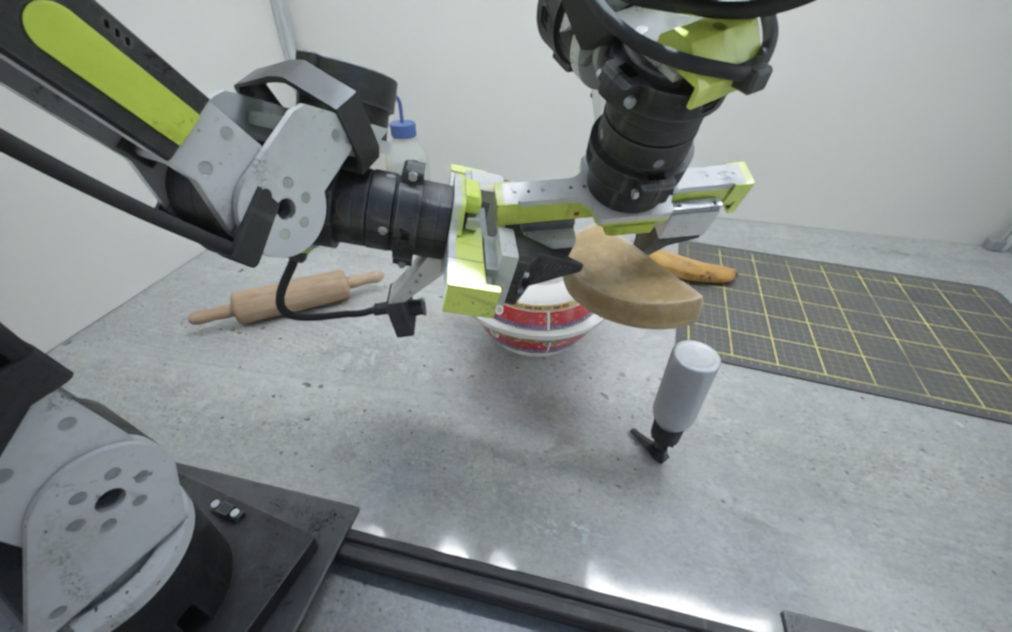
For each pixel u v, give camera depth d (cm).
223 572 27.7
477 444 41.8
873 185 73.0
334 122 24.6
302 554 29.9
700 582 32.5
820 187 75.0
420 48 75.9
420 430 43.0
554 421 44.1
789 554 34.2
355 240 30.4
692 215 31.7
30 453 17.5
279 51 78.8
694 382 32.4
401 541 32.7
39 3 13.7
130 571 22.7
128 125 16.7
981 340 54.5
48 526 18.4
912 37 60.8
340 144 25.4
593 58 24.8
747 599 31.7
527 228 32.1
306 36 79.0
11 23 13.4
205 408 44.9
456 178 32.1
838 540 35.1
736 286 63.4
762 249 72.6
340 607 31.0
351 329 55.1
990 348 53.3
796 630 28.0
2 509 17.3
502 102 78.3
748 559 33.9
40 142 47.5
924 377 49.3
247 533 30.9
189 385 47.3
